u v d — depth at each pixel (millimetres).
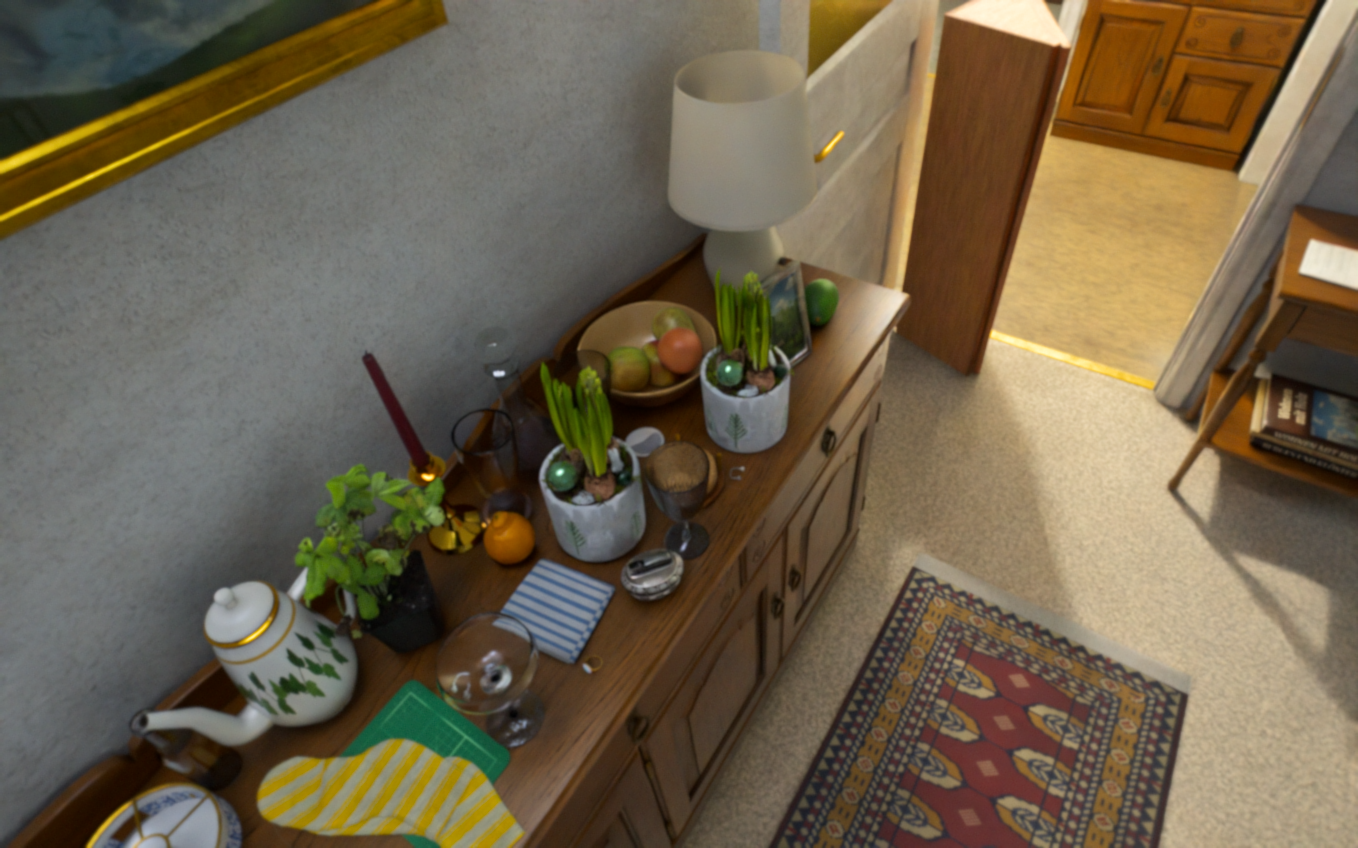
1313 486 2018
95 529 751
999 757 1600
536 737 878
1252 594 1816
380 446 1040
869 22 1583
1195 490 2040
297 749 889
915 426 2285
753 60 1227
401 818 820
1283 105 2835
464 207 1014
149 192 684
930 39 2108
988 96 1843
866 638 1822
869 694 1719
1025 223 2988
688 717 1225
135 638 830
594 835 1030
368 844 810
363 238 897
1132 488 2062
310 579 759
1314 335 1569
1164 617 1794
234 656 778
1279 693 1649
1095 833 1485
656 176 1375
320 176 821
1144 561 1903
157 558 818
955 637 1798
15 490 678
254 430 864
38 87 567
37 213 581
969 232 2109
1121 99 3185
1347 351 1557
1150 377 2348
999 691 1699
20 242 617
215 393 808
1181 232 2867
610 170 1254
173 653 877
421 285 999
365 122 843
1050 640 1772
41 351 657
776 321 1224
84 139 594
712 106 1089
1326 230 1656
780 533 1304
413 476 995
